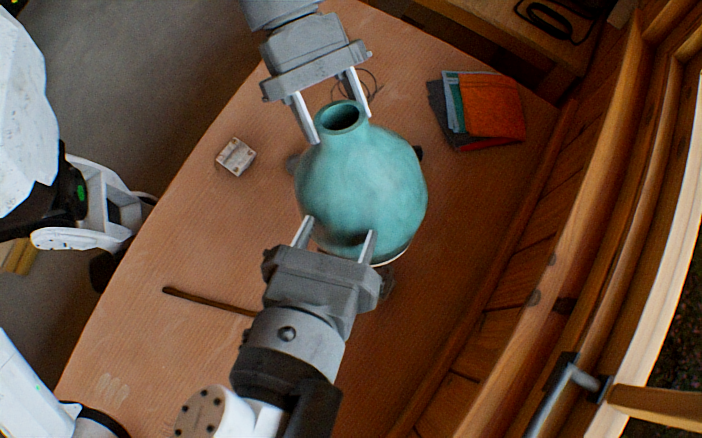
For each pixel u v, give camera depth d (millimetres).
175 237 820
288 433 305
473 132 821
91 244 767
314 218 510
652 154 416
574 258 445
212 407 302
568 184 627
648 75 499
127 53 1901
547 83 980
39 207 531
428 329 781
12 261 1524
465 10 947
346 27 920
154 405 748
